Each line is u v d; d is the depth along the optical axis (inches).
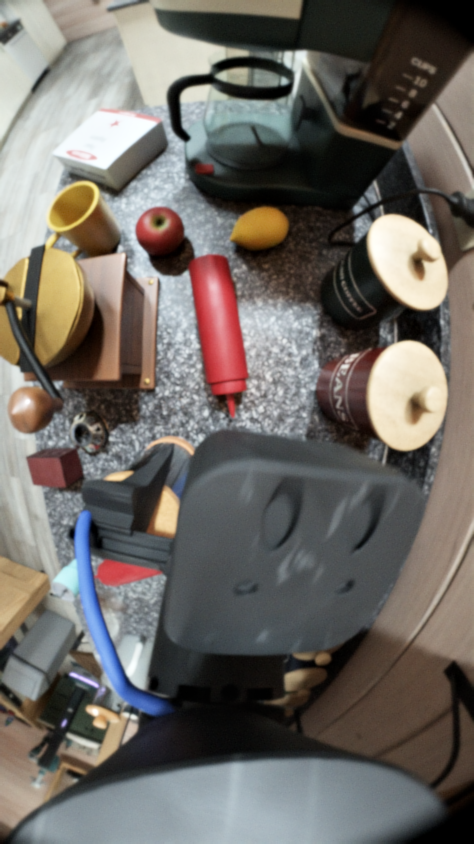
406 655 6.97
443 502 8.24
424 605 7.43
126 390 13.78
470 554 5.82
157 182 11.51
